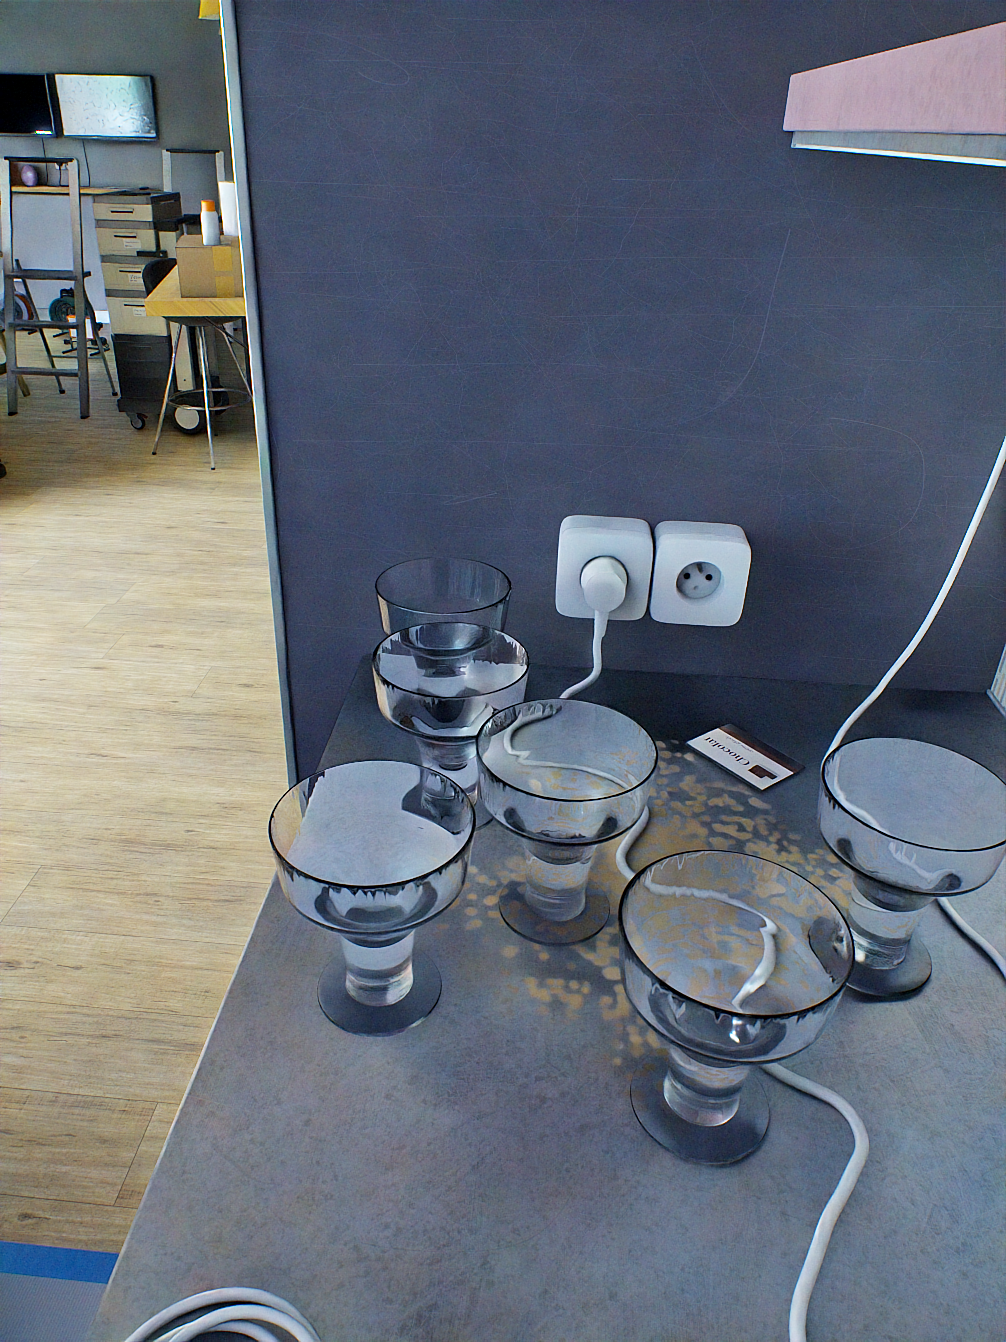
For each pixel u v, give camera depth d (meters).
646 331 0.770
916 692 0.900
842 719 0.854
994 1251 0.446
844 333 0.759
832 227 0.723
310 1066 0.524
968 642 0.881
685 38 0.671
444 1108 0.504
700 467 0.820
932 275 0.734
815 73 0.604
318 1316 0.413
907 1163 0.484
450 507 0.854
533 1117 0.501
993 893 0.662
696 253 0.739
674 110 0.693
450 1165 0.477
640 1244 0.445
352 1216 0.452
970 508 0.820
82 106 7.048
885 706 0.876
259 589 3.517
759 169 0.708
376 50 0.688
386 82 0.698
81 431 5.173
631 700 0.871
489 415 0.812
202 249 2.579
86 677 2.935
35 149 7.269
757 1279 0.433
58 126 7.181
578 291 0.759
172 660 3.043
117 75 6.934
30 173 7.225
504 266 0.754
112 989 1.896
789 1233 0.452
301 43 0.689
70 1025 1.817
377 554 0.881
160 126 7.135
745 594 0.874
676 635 0.899
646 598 0.838
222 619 3.300
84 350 5.317
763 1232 0.452
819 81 0.592
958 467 0.804
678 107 0.692
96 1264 1.436
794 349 0.768
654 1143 0.490
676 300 0.757
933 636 0.880
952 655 0.888
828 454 0.807
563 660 0.921
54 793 2.433
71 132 7.139
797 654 0.900
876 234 0.723
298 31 0.686
